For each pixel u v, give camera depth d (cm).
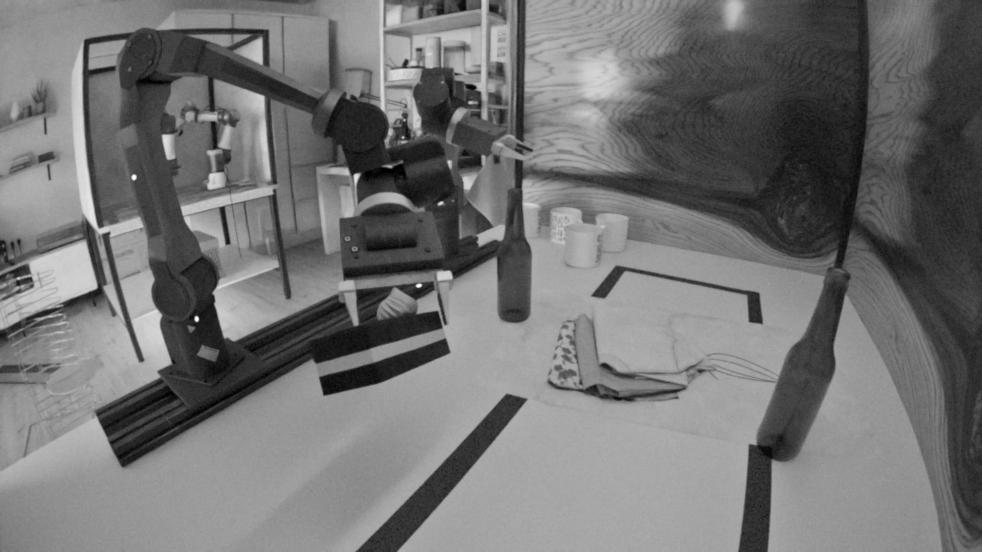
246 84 37.5
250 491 36.0
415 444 44.8
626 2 98.8
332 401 51.2
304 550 30.6
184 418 42.7
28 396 126.2
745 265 101.3
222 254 267.2
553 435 46.5
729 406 49.5
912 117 49.5
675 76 99.7
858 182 81.4
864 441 39.1
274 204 233.0
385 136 44.1
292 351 56.7
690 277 93.0
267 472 38.8
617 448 44.0
